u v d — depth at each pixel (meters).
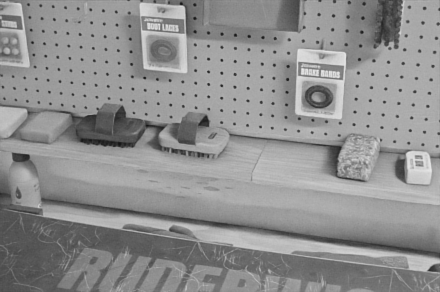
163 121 1.602
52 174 1.754
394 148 1.534
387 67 1.443
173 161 1.497
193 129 1.487
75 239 1.372
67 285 1.257
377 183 1.427
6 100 1.671
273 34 1.468
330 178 1.443
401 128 1.487
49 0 1.548
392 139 1.501
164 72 1.555
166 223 1.692
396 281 1.271
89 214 1.723
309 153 1.529
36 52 1.604
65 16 1.554
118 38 1.547
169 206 1.716
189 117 1.509
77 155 1.534
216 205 1.686
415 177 1.418
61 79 1.617
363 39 1.432
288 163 1.493
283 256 1.330
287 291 1.246
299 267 1.303
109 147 1.547
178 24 1.471
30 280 1.268
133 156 1.515
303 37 1.457
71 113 1.675
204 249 1.347
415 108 1.464
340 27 1.433
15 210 1.459
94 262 1.312
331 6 1.420
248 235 1.653
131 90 1.589
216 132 1.530
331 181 1.433
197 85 1.550
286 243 1.628
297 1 1.401
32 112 1.689
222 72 1.525
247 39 1.485
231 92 1.539
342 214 1.623
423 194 1.395
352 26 1.426
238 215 1.684
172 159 1.505
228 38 1.493
